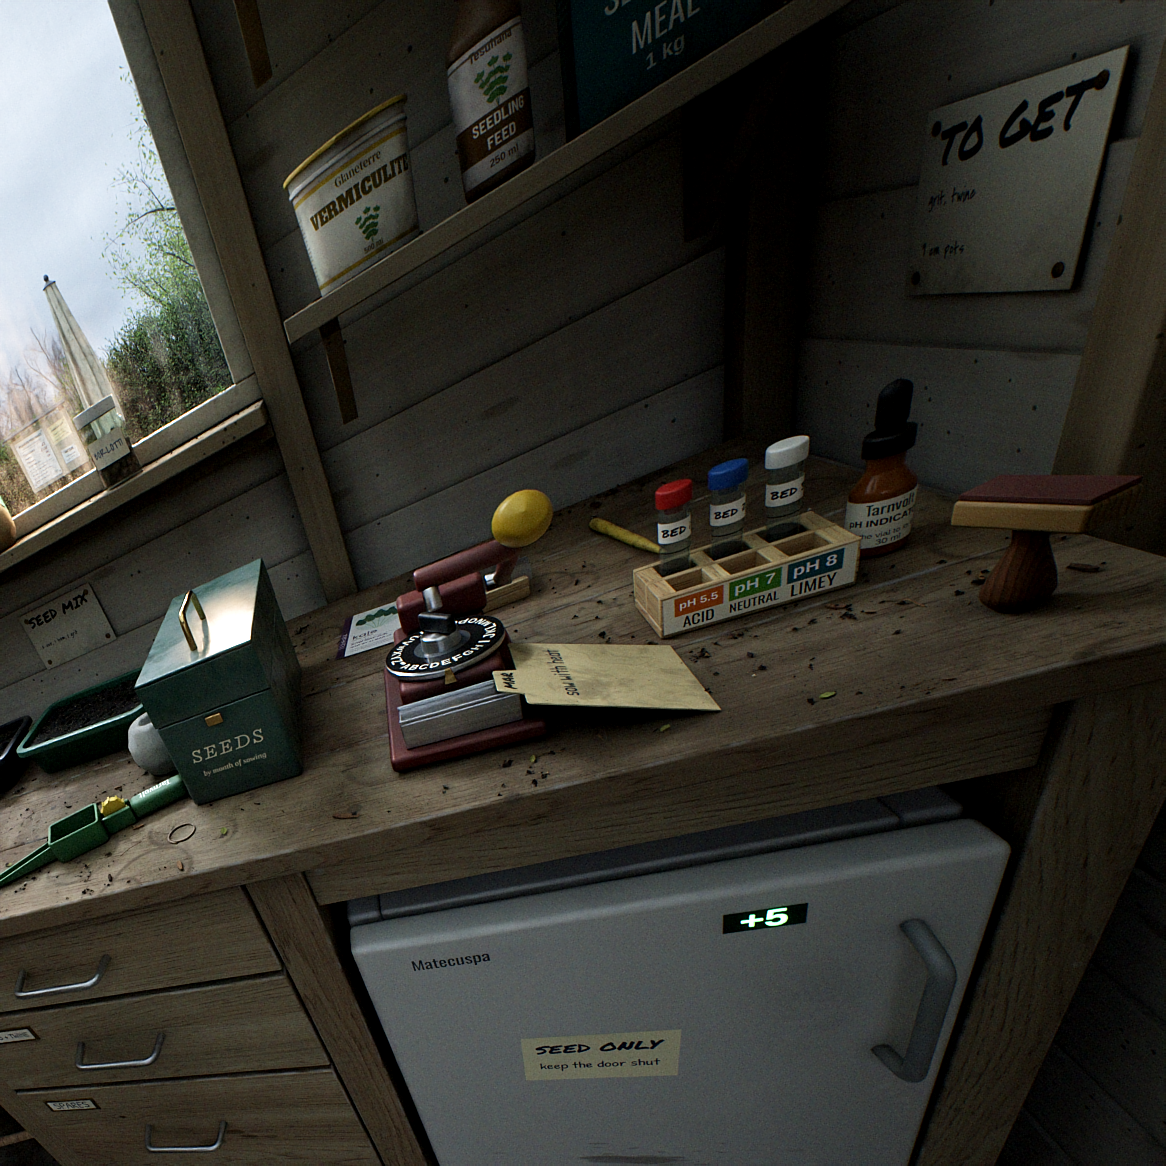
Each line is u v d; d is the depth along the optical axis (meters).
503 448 0.833
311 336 0.806
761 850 0.509
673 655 0.500
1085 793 0.402
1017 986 0.497
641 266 0.707
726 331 0.717
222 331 0.799
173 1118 0.918
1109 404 0.381
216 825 0.631
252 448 0.854
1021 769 0.419
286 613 1.025
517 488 0.854
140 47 0.669
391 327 0.781
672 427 0.782
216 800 0.668
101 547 1.025
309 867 0.553
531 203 0.696
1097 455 0.394
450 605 0.592
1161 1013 0.497
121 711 0.888
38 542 0.921
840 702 0.398
